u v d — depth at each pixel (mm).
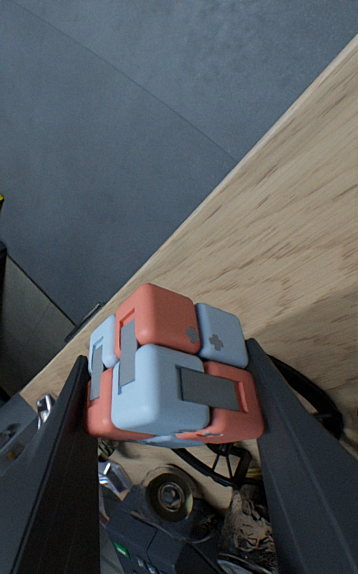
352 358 131
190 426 59
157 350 65
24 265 2058
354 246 108
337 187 101
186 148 898
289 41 579
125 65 866
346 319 124
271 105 678
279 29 578
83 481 84
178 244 170
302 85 611
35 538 57
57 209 1499
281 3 549
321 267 121
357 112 85
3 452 629
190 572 277
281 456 59
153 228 1169
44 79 1095
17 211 1750
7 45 1107
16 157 1481
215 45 681
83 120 1094
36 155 1377
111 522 412
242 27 621
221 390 66
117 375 74
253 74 665
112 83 930
